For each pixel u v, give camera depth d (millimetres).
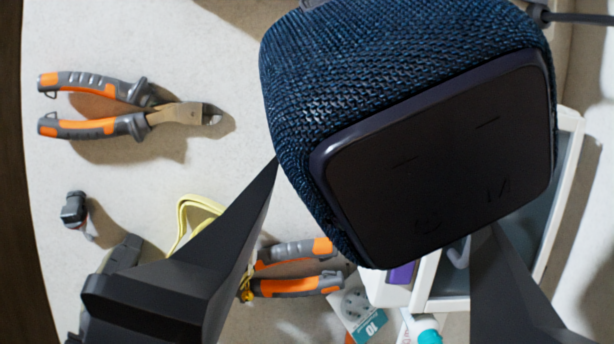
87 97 383
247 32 378
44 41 357
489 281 141
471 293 152
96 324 90
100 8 354
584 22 231
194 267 102
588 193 375
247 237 116
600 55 354
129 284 82
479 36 98
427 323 420
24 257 1248
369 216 121
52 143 394
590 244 364
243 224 120
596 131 366
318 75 111
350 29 118
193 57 381
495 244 142
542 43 98
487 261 145
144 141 404
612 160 340
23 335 1366
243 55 385
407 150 108
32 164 399
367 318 481
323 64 113
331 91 105
